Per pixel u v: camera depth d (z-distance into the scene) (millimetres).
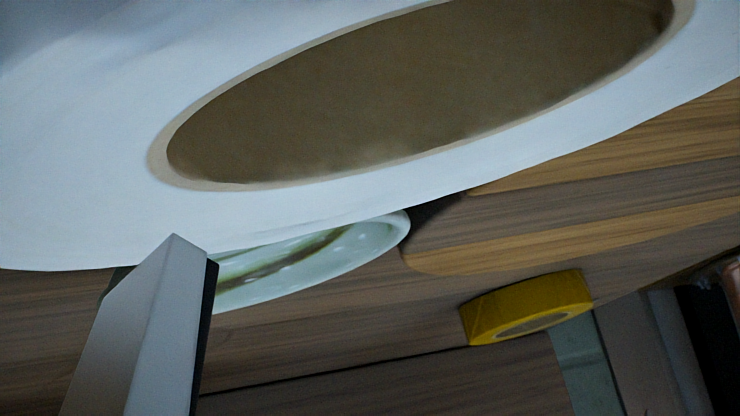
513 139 292
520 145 298
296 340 813
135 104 212
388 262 681
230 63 207
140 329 157
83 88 197
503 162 306
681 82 286
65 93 197
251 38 200
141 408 149
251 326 738
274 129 278
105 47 188
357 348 905
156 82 206
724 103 477
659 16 253
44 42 182
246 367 852
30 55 183
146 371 152
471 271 631
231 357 805
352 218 314
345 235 530
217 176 265
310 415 939
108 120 215
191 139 262
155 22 185
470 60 285
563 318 884
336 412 951
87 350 168
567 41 275
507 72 282
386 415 974
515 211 539
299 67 284
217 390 903
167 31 188
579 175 515
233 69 210
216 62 205
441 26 287
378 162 283
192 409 156
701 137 515
